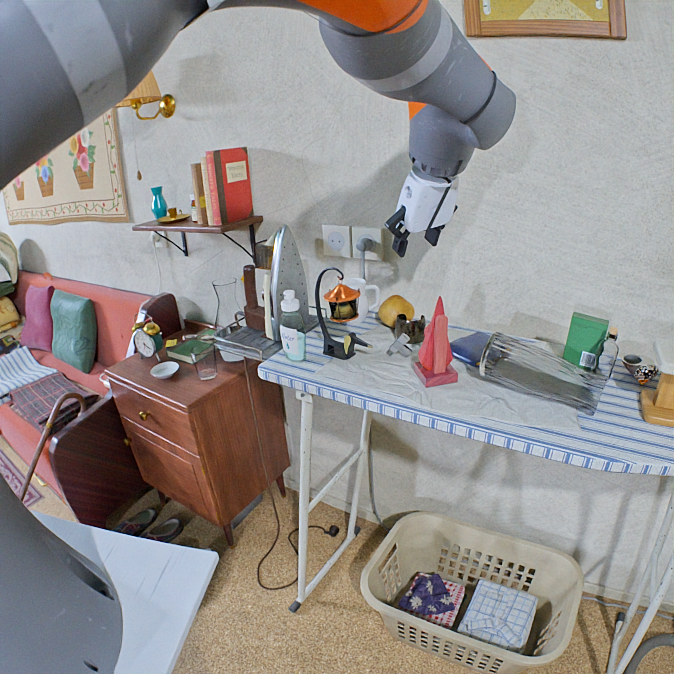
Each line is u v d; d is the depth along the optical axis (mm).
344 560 1398
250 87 1109
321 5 276
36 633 239
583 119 731
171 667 304
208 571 396
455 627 1122
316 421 1500
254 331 1041
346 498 1587
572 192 806
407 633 1034
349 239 1133
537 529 1179
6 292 2150
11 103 175
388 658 1058
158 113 1270
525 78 757
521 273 939
